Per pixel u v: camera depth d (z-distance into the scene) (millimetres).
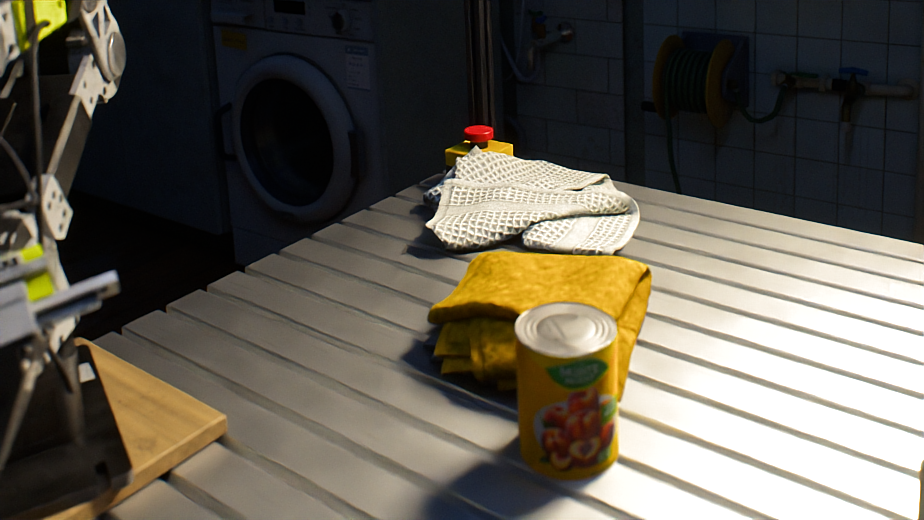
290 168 2464
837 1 2054
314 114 2712
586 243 1023
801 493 629
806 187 2164
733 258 987
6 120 730
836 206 2130
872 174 2071
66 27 793
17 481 634
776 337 827
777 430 706
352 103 2202
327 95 2197
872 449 671
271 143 2472
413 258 1018
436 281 962
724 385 757
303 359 822
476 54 1309
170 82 2581
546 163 1234
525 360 650
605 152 2457
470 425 718
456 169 1148
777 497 626
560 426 641
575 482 647
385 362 818
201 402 735
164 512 635
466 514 622
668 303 896
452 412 735
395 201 1188
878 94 2001
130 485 652
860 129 2070
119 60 834
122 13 2663
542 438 649
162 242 2781
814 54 2103
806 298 895
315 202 2276
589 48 2433
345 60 2192
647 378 773
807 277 939
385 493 645
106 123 2807
